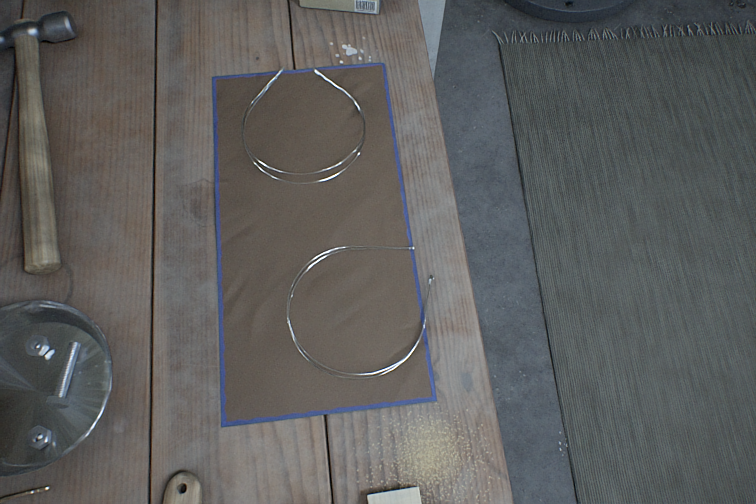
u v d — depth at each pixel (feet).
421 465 1.910
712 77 6.082
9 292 2.094
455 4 6.395
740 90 6.030
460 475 1.901
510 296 5.206
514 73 6.054
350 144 2.336
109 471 1.886
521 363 4.992
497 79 6.047
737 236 5.425
